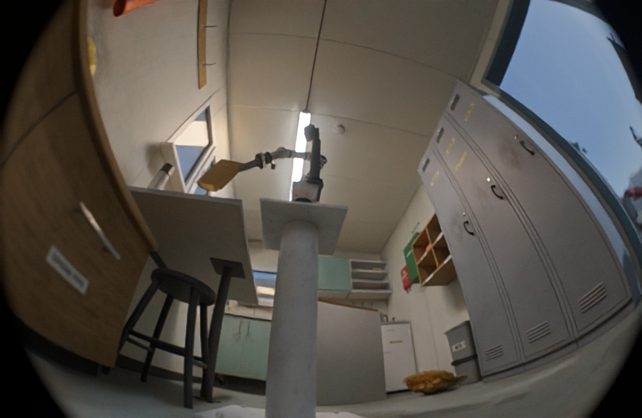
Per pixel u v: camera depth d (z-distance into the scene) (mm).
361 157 2564
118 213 401
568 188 591
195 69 1237
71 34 127
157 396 405
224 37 1501
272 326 684
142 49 665
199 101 1442
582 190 575
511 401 278
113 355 317
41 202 167
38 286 143
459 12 1352
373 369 1449
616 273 312
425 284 1913
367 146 2460
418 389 1072
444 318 1902
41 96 120
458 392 797
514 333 741
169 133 1142
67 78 167
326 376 1263
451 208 1467
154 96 894
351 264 3507
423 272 2037
